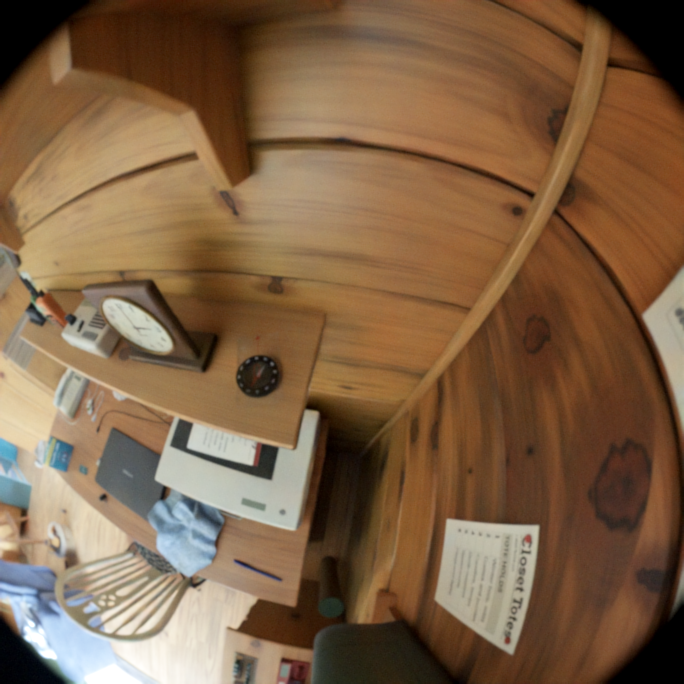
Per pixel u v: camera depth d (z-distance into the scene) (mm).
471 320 295
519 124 104
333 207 221
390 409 655
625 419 71
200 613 711
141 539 446
